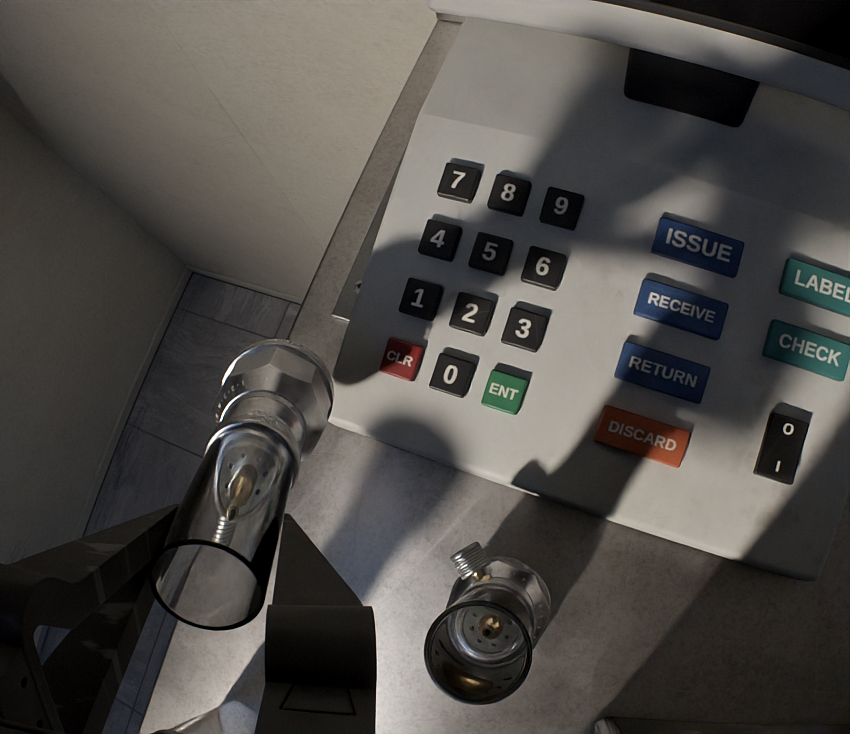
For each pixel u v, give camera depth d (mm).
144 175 932
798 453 242
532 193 280
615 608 275
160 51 560
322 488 313
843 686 244
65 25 551
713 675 258
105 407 1301
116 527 146
